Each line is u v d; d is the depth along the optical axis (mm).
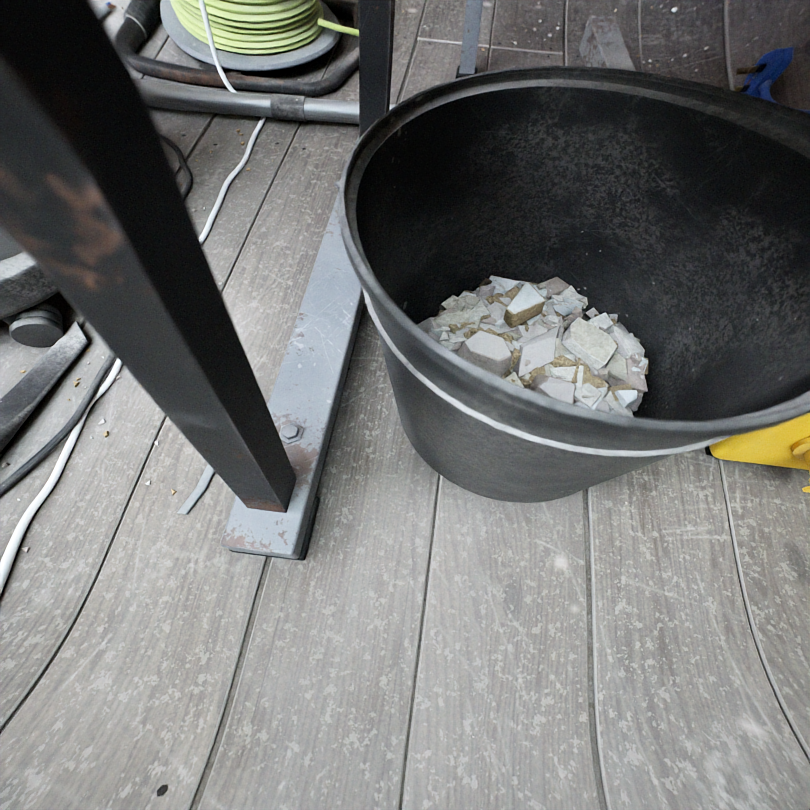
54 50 94
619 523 438
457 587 405
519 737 353
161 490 435
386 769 340
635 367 413
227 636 378
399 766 341
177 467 447
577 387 390
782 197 312
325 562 410
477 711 360
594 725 361
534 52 876
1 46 87
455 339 417
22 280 445
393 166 314
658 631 393
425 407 305
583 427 214
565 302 440
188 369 177
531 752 349
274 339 525
